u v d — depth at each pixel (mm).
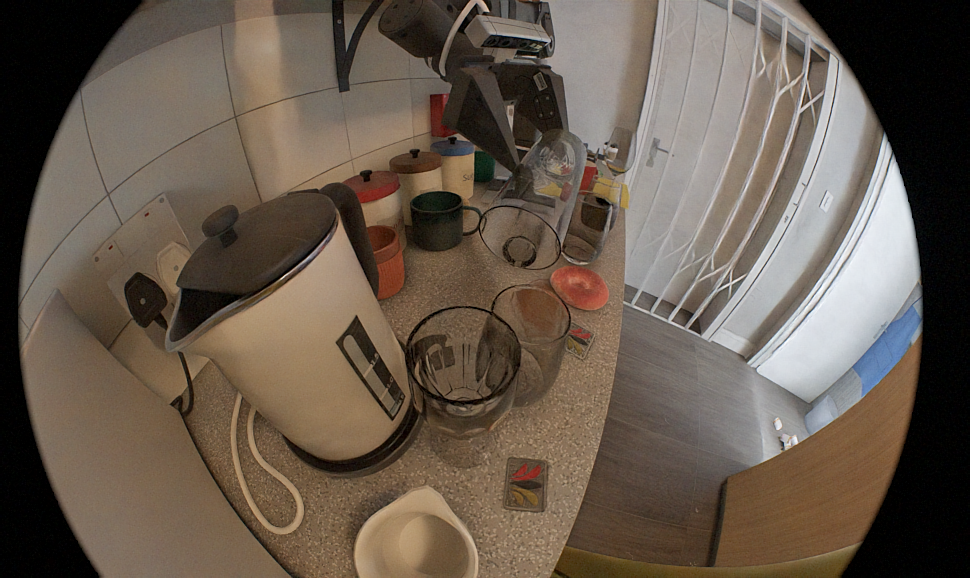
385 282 360
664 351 1406
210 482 163
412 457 244
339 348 145
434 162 454
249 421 236
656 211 1354
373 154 479
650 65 692
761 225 921
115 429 68
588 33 732
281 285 103
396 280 373
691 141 954
